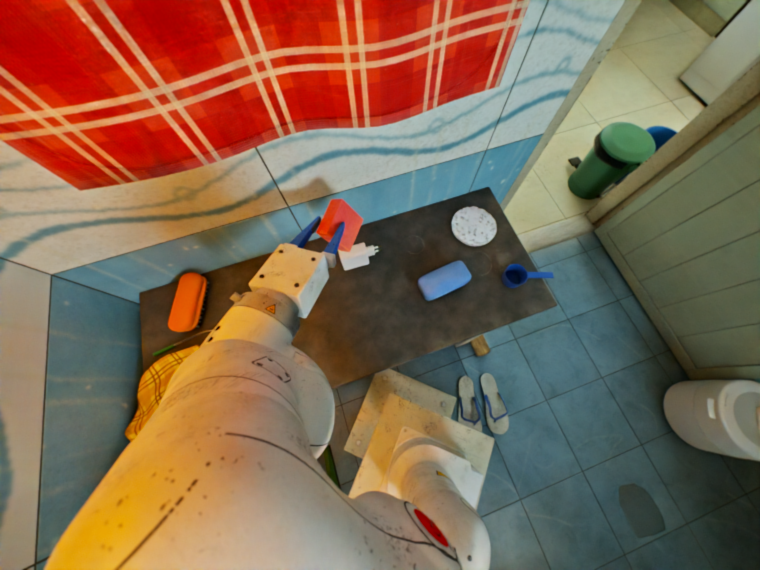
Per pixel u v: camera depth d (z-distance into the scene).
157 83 0.181
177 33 0.166
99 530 0.070
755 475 1.184
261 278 0.341
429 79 0.240
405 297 0.652
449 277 0.612
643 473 1.186
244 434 0.096
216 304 0.645
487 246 0.697
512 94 0.504
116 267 0.558
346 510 0.102
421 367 1.331
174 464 0.082
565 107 0.587
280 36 0.189
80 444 0.474
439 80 0.246
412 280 0.666
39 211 0.403
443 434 0.530
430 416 0.540
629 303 1.440
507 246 0.697
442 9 0.198
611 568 1.080
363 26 0.188
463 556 0.245
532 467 1.193
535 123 0.595
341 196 0.595
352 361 0.603
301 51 0.199
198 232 0.550
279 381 0.167
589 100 1.933
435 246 0.697
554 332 1.388
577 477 1.181
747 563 1.085
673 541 1.108
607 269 1.504
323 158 0.490
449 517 0.267
